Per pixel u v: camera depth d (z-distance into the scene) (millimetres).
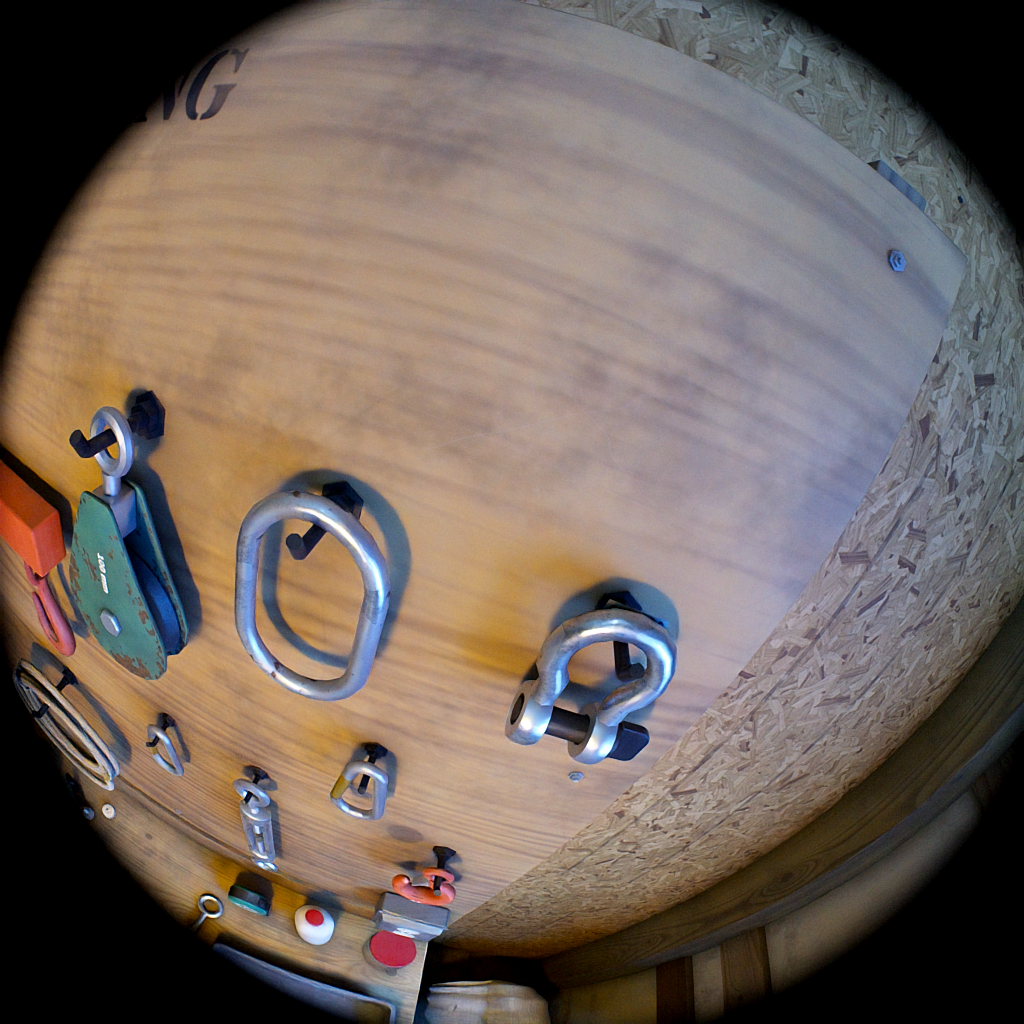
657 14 232
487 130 174
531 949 1120
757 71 247
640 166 177
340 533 218
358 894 568
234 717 362
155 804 569
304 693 268
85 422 246
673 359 214
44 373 230
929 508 395
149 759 461
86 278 200
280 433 242
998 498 380
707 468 235
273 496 218
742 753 557
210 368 227
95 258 194
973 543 407
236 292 209
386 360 223
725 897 733
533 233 195
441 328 215
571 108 167
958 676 499
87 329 216
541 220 192
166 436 247
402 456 243
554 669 242
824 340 202
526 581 269
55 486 274
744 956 653
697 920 754
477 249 199
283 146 175
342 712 334
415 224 195
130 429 208
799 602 449
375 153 179
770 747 552
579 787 354
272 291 209
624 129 170
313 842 475
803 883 579
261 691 337
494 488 247
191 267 202
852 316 195
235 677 334
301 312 214
